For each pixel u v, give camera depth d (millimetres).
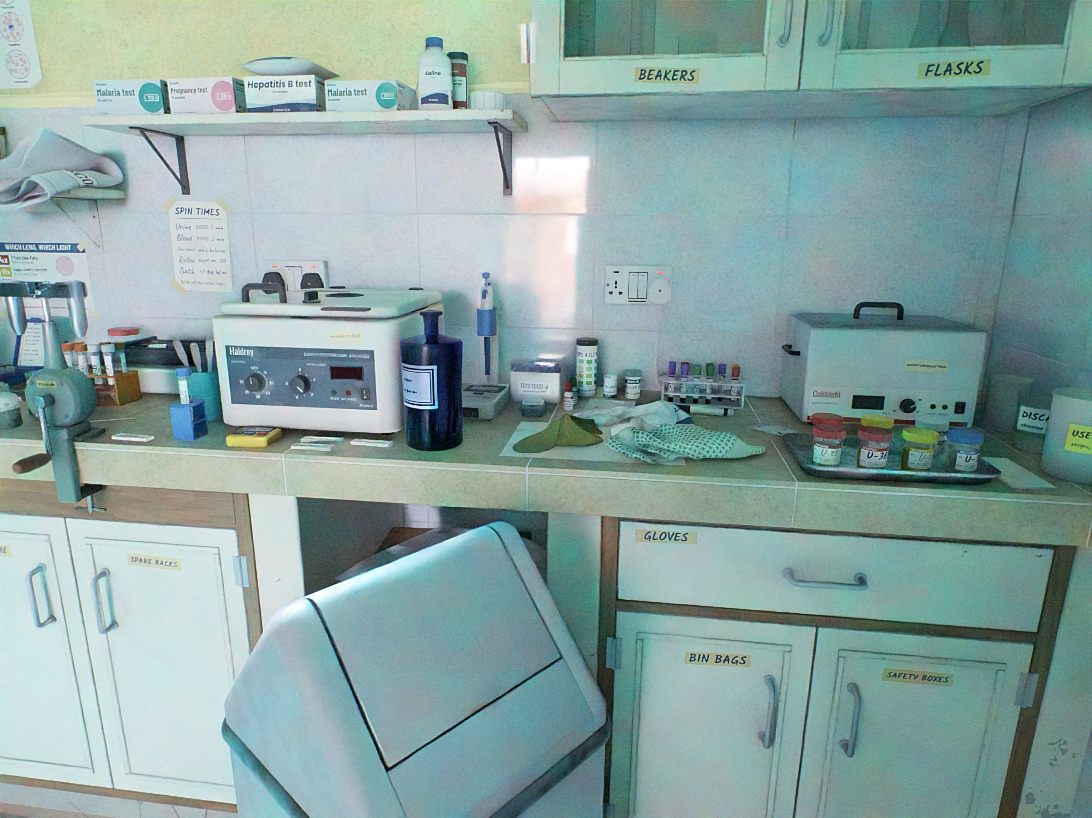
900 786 1169
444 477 1090
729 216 1477
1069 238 1211
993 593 1063
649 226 1506
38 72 1616
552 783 801
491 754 755
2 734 1431
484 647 817
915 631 1097
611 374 1495
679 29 1393
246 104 1447
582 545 1140
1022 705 1098
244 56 1545
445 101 1351
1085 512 965
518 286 1579
